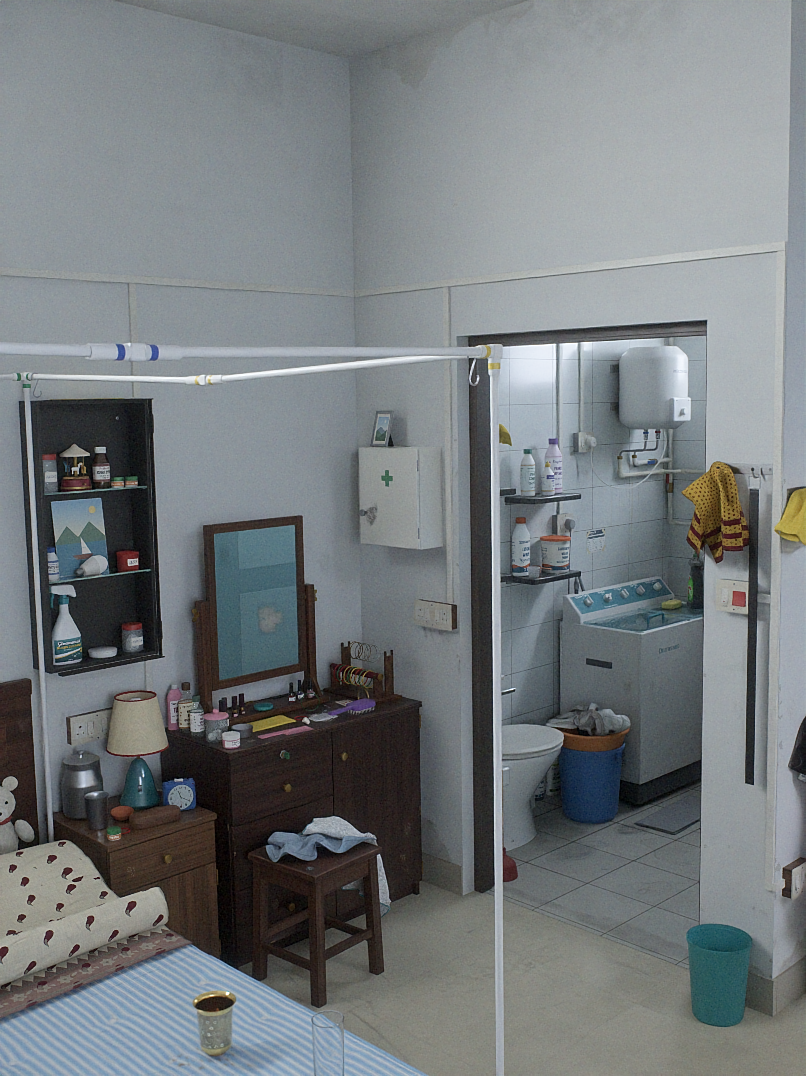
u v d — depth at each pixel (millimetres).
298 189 4288
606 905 4280
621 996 3632
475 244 4052
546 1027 3461
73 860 3313
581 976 3763
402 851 4309
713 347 3437
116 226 3786
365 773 4150
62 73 3619
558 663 5549
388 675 4338
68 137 3648
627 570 5886
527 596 5353
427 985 3723
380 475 4310
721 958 3403
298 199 4291
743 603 3403
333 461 4498
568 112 3724
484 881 4412
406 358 2348
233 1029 2586
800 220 3286
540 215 3841
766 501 3363
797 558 3411
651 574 6037
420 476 4193
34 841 3684
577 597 5473
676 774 5443
